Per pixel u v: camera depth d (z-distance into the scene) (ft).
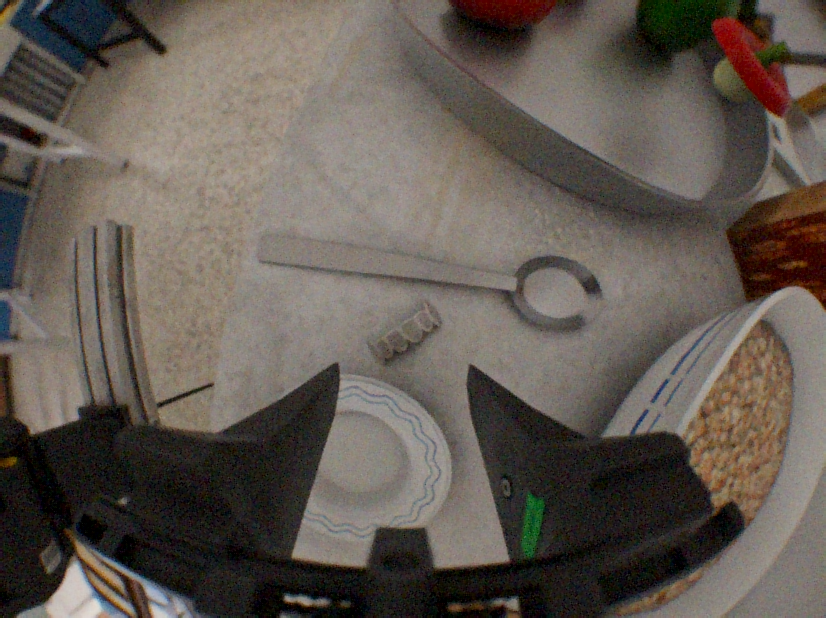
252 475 0.193
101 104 3.400
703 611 0.252
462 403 0.534
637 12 0.437
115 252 0.497
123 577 1.893
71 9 1.845
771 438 0.319
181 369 3.288
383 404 0.471
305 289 0.545
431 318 0.514
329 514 0.481
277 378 0.549
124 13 2.061
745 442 0.324
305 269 0.545
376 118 0.539
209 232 3.260
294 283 0.546
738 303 0.502
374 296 0.540
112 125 3.371
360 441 0.526
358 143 0.540
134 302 0.547
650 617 0.316
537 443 0.223
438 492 0.461
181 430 0.175
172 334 3.291
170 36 3.327
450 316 0.535
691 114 0.494
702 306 0.509
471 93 0.410
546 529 0.187
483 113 0.440
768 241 0.376
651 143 0.503
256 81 3.235
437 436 0.459
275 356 0.549
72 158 3.431
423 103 0.535
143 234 3.313
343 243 0.542
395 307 0.539
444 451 0.459
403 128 0.537
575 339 0.525
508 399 0.301
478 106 0.430
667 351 0.377
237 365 0.552
